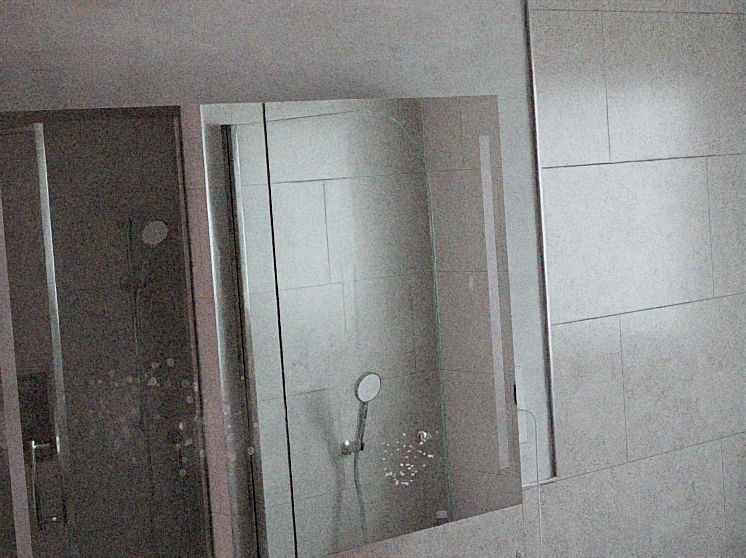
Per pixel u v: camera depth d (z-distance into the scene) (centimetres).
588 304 303.2
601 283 305.5
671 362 319.2
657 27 315.5
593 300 304.1
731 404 332.0
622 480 310.1
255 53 253.6
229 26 250.3
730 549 332.4
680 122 320.3
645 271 313.8
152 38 241.3
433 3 278.0
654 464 316.2
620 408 309.5
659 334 316.7
